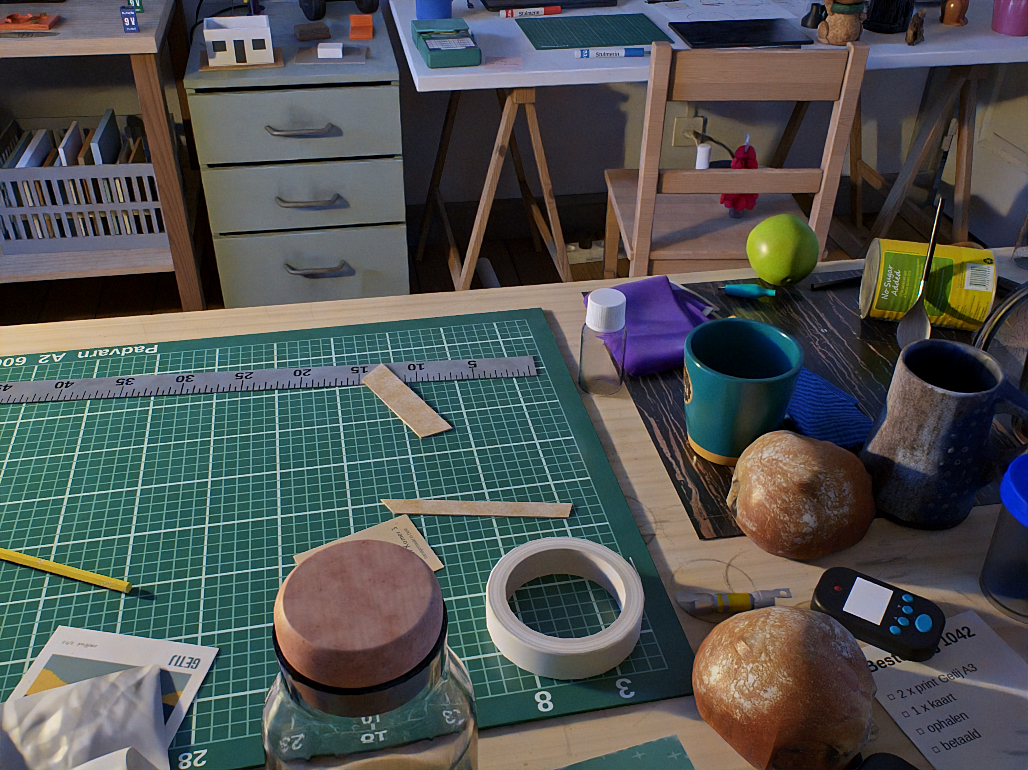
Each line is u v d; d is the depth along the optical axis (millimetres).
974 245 964
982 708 596
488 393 841
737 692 549
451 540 698
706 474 763
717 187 1905
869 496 688
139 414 809
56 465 756
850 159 2959
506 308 959
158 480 744
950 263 898
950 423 670
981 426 676
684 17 2276
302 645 396
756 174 1893
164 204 2103
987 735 581
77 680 597
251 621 636
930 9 2360
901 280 901
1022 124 2784
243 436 788
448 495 736
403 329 920
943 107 2242
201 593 654
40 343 896
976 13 2336
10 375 850
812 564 690
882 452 712
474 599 654
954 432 674
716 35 2139
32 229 2200
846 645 568
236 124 2064
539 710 585
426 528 707
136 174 2162
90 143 2139
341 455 771
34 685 593
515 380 857
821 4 2275
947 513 709
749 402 719
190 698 587
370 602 412
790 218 975
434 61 1947
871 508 689
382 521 712
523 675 605
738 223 2082
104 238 2235
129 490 735
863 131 3015
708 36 2133
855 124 2856
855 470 689
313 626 401
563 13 2290
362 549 437
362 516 716
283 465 760
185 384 842
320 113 2082
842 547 689
